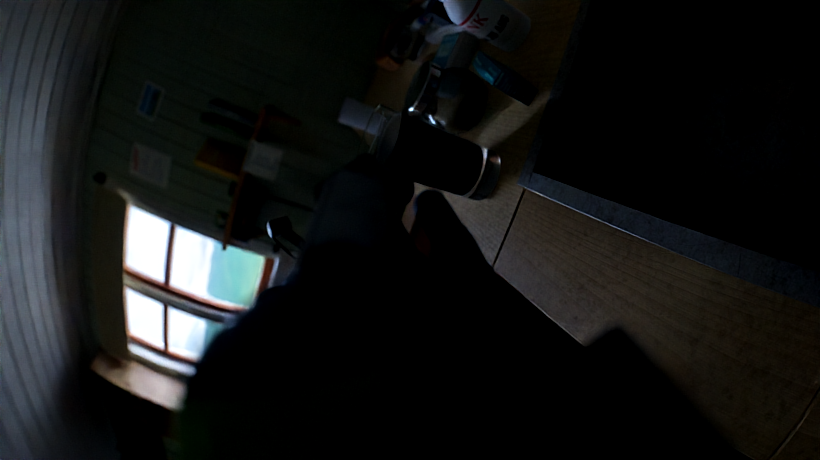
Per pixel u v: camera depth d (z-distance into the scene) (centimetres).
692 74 33.5
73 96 73.3
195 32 109.8
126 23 92.5
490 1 40.7
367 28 144.1
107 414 67.5
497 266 32.3
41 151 55.4
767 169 23.2
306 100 135.5
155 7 98.9
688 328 15.3
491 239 34.9
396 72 106.2
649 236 20.1
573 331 22.0
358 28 142.9
